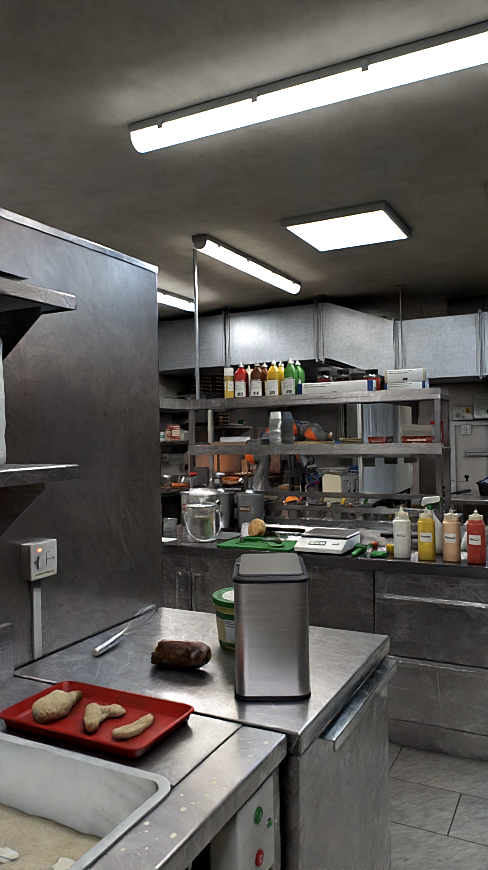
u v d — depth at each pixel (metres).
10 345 1.340
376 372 3.875
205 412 7.905
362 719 1.506
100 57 2.087
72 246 1.722
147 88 2.280
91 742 1.112
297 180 3.144
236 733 1.166
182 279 5.114
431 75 2.073
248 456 6.096
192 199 3.370
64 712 1.232
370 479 5.392
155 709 1.259
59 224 3.724
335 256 4.532
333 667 1.481
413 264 4.797
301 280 5.232
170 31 1.960
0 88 2.260
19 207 3.435
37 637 1.572
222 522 3.951
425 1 1.846
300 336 5.953
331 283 5.361
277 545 3.219
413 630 2.848
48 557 1.574
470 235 4.103
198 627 1.807
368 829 1.531
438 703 2.801
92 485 1.774
